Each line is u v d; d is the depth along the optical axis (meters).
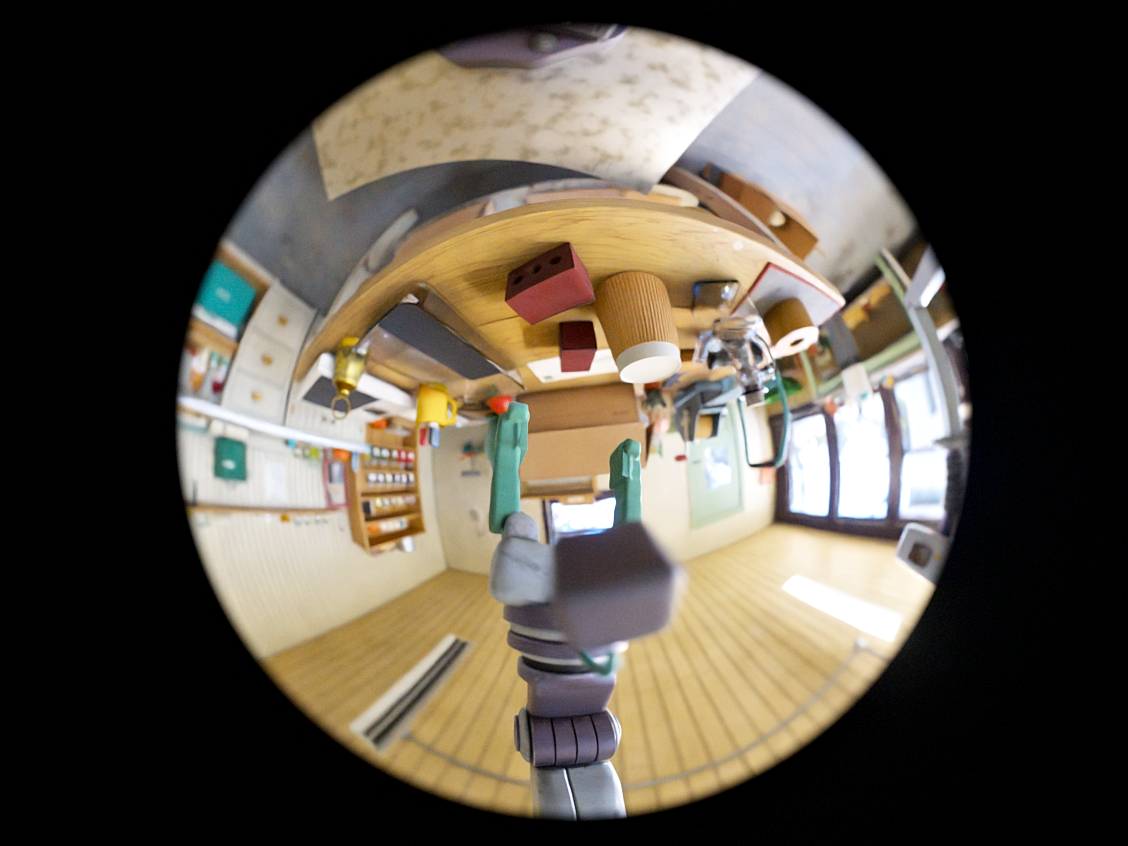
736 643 0.522
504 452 0.132
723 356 0.298
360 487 1.291
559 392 0.563
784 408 0.507
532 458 0.510
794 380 1.689
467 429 2.787
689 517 2.352
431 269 0.148
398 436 2.046
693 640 0.776
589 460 0.505
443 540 2.471
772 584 0.918
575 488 2.545
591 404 0.550
